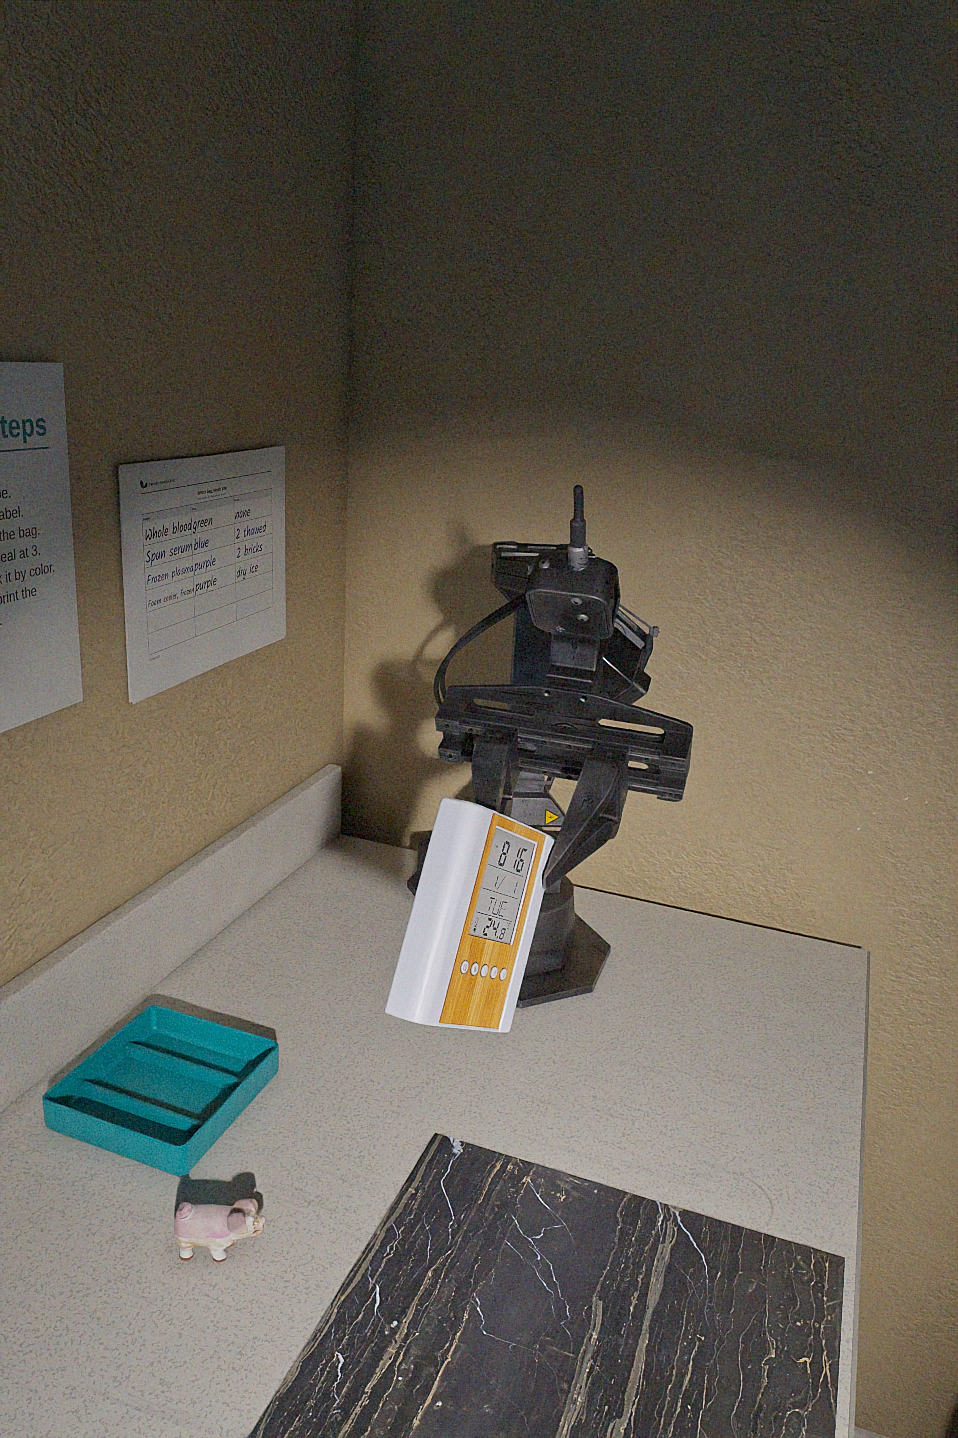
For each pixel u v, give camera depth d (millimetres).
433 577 1304
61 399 820
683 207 1086
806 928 1260
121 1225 761
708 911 1299
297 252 1112
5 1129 846
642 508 1189
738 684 1207
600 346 1155
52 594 847
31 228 767
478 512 1260
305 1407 634
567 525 1225
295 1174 820
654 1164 853
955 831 1166
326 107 1117
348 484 1310
